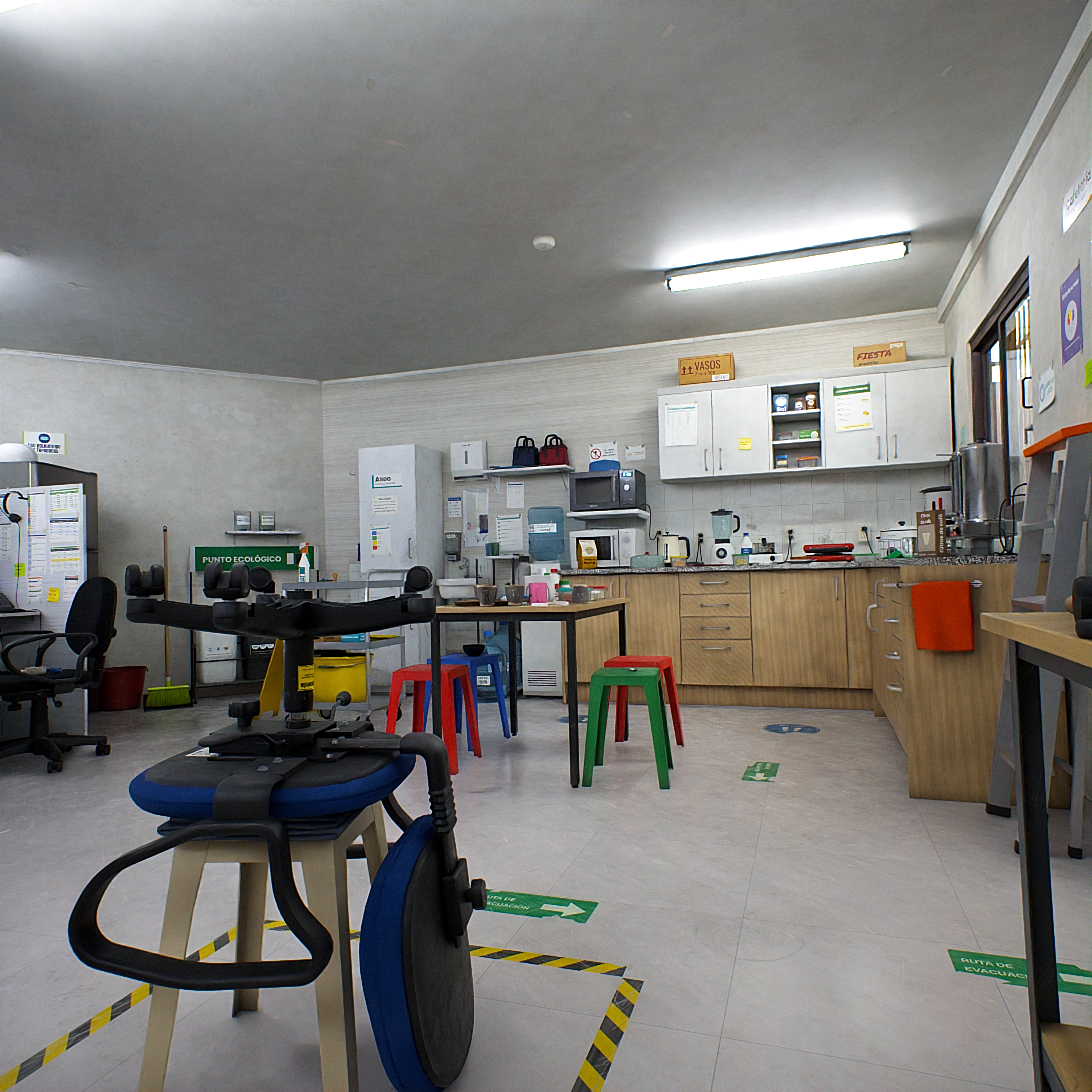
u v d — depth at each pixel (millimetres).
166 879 2348
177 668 5980
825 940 1855
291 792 1230
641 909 2039
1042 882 1097
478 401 6112
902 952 1795
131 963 1178
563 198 3481
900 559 2988
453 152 3090
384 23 2384
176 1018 1605
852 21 2436
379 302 4721
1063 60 2621
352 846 1700
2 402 5529
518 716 4842
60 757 3766
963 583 2870
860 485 5222
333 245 3913
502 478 6038
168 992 1294
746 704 4937
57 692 3786
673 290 4419
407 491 5781
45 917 2117
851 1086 1344
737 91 2756
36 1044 1541
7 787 3505
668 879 2231
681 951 1813
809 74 2679
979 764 2896
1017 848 2362
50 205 3479
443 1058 1285
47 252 3959
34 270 4180
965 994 1622
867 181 3420
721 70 2640
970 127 3040
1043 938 1096
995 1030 1500
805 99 2817
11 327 5081
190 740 4399
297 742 1386
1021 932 1888
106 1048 1515
